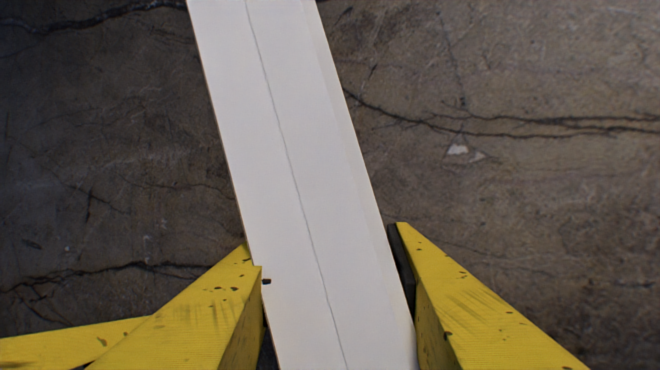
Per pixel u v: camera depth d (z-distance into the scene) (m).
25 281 0.532
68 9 0.498
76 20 0.492
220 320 0.064
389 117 0.327
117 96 0.460
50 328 0.509
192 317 0.064
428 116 0.314
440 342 0.064
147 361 0.054
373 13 0.333
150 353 0.055
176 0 0.424
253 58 0.090
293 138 0.087
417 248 0.094
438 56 0.311
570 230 0.273
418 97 0.317
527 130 0.285
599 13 0.267
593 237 0.268
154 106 0.436
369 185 0.086
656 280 0.254
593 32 0.269
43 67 0.518
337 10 0.346
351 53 0.341
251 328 0.074
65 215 0.498
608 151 0.265
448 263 0.086
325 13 0.351
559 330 0.276
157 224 0.433
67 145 0.497
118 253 0.458
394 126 0.325
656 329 0.254
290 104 0.088
